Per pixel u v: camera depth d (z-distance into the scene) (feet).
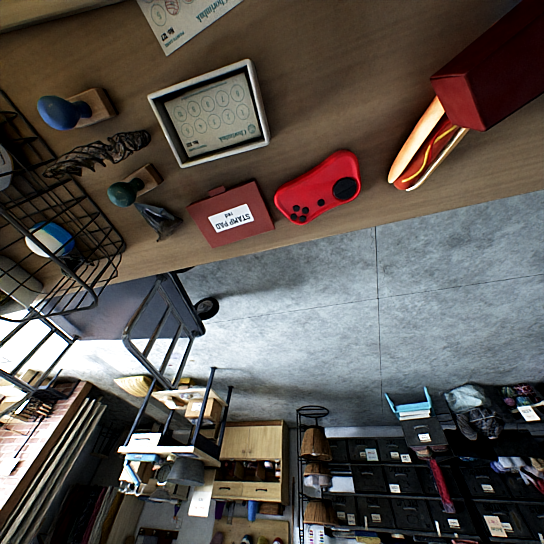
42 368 9.354
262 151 0.915
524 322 5.669
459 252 4.547
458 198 0.976
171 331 5.311
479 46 0.575
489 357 6.695
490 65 0.526
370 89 0.770
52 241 1.151
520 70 0.527
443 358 6.893
